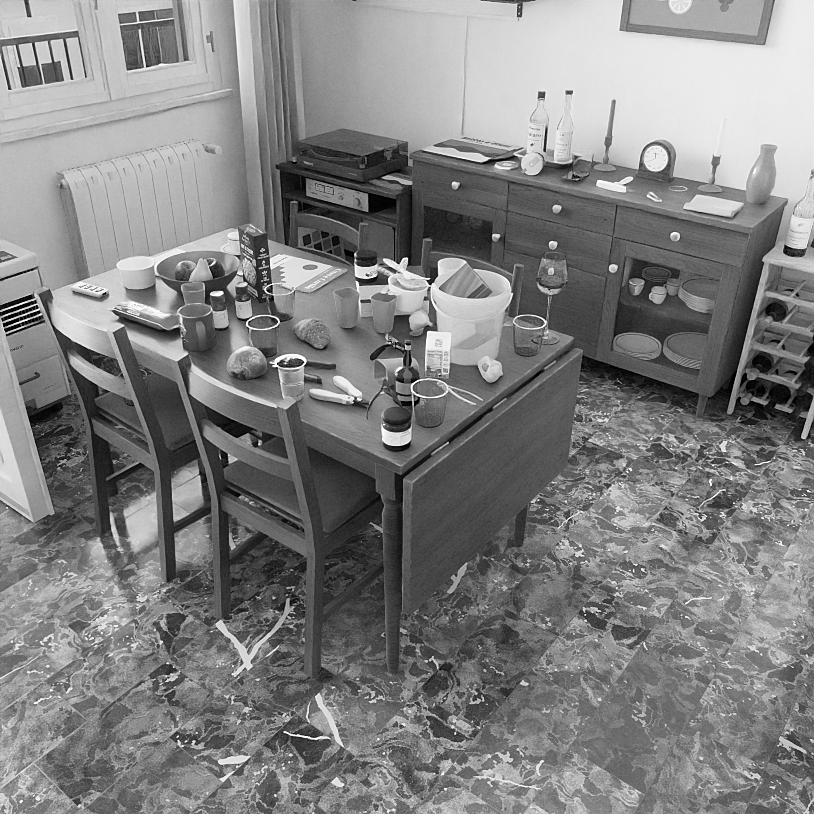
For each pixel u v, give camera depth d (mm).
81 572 2563
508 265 3566
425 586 1998
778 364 3322
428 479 1829
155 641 2330
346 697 2174
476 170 3452
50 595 2478
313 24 4196
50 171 3456
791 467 3069
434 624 2394
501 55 3631
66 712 2126
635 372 3397
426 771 1992
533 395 2131
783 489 2954
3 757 2015
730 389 3551
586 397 3484
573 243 3326
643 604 2469
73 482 2952
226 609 2403
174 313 2406
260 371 2081
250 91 3844
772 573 2587
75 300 2476
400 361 2055
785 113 3033
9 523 2758
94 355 3760
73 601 2458
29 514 2740
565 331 3525
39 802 1916
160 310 2339
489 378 2061
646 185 3258
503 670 2254
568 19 3383
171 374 2307
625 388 3550
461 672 2247
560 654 2303
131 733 2075
